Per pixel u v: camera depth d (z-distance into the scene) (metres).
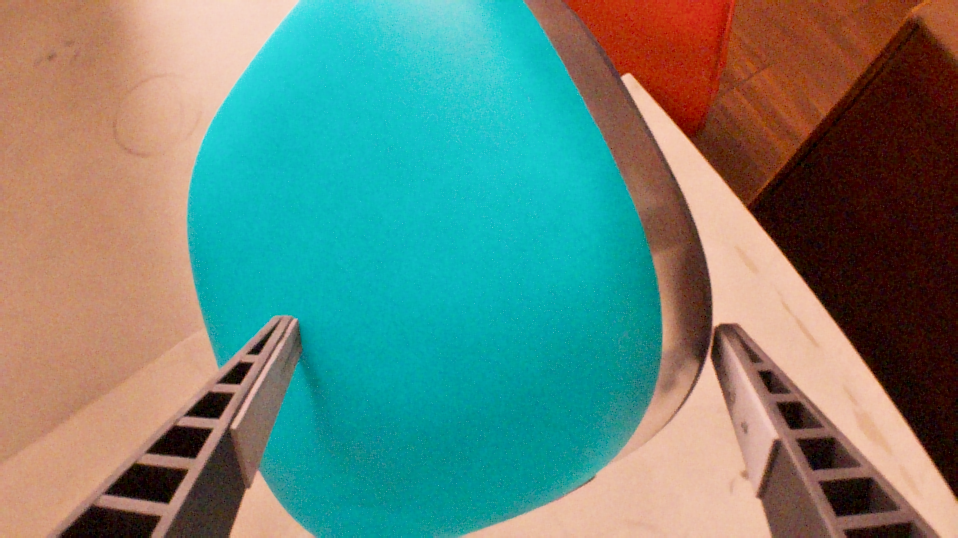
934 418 0.366
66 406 0.251
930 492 0.235
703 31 0.631
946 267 0.310
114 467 0.226
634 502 0.232
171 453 0.106
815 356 0.252
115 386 0.236
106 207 0.280
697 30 0.631
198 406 0.113
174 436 0.106
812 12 1.272
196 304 0.268
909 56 0.270
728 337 0.133
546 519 0.229
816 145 0.359
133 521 0.088
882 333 0.380
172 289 0.270
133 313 0.265
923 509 0.233
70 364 0.257
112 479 0.092
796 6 1.274
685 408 0.244
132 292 0.268
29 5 0.317
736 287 0.260
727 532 0.229
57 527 0.081
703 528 0.230
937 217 0.301
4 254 0.270
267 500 0.226
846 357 0.253
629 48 0.634
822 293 0.416
